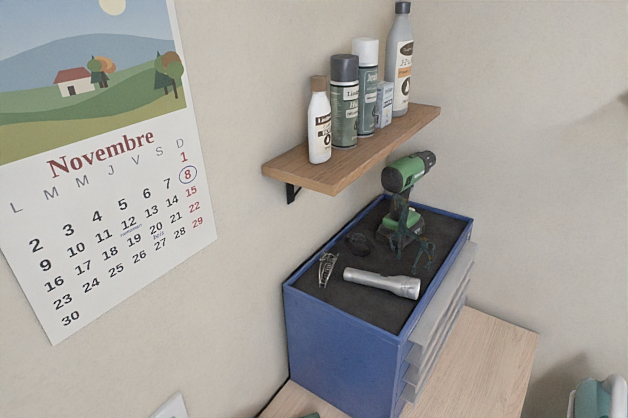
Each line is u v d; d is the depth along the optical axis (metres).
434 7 0.951
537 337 1.133
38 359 0.470
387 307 0.810
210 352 0.744
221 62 0.579
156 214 0.552
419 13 0.976
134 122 0.487
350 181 0.682
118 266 0.523
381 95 0.833
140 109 0.489
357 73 0.709
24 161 0.399
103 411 0.572
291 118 0.757
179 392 0.693
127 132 0.483
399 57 0.862
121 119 0.472
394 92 0.900
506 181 1.035
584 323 1.083
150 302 0.590
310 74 0.769
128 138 0.486
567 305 1.088
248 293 0.795
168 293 0.615
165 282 0.604
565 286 1.068
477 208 1.114
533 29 0.859
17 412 0.467
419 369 0.799
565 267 1.046
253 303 0.820
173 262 0.602
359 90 0.774
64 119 0.420
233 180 0.668
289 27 0.682
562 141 0.921
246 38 0.606
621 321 1.024
